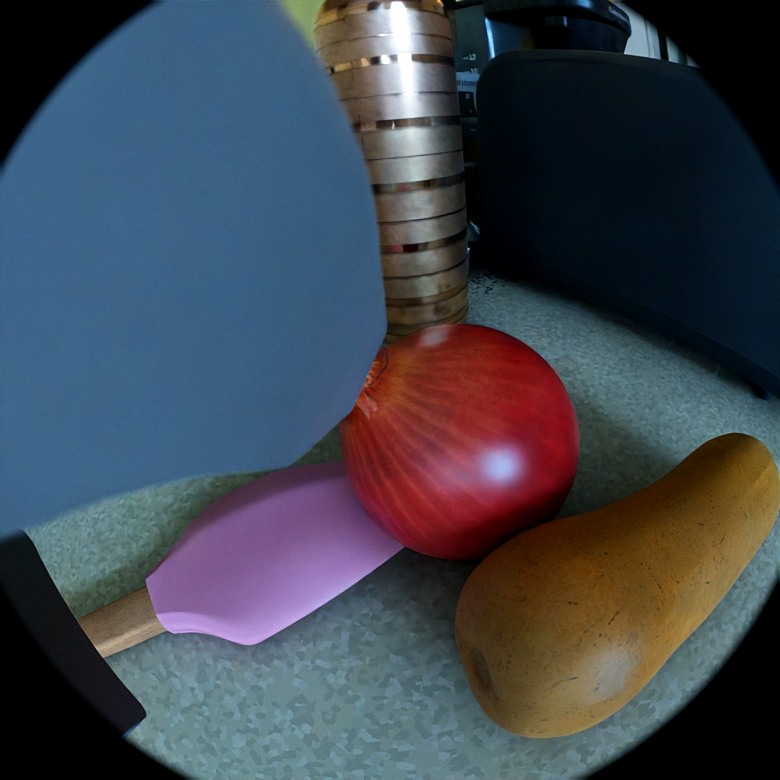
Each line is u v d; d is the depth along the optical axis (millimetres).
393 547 127
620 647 51
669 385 181
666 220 163
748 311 139
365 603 119
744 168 107
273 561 121
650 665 50
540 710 52
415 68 143
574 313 248
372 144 168
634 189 170
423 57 141
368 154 172
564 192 208
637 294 199
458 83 300
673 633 55
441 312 227
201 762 68
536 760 65
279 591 113
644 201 169
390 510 95
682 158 136
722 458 86
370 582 126
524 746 71
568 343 222
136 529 147
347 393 54
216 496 162
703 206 140
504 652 61
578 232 214
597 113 162
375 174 178
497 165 237
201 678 95
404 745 77
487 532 90
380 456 91
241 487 154
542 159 208
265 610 108
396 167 174
